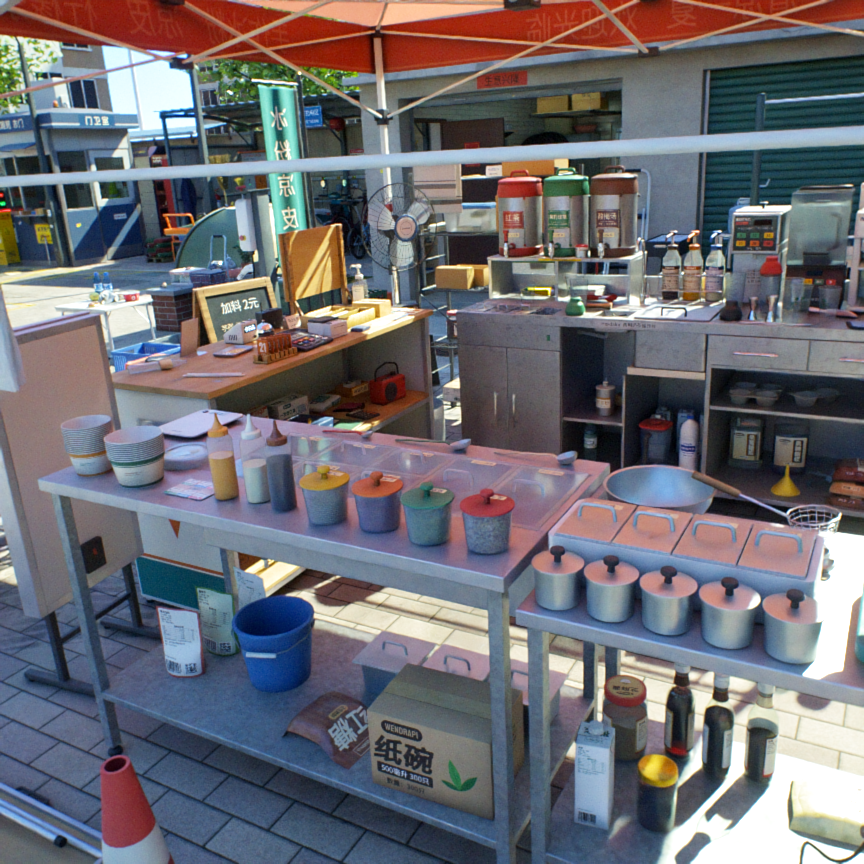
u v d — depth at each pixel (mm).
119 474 1982
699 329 3387
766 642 1315
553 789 2153
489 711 1812
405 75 8499
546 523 1693
